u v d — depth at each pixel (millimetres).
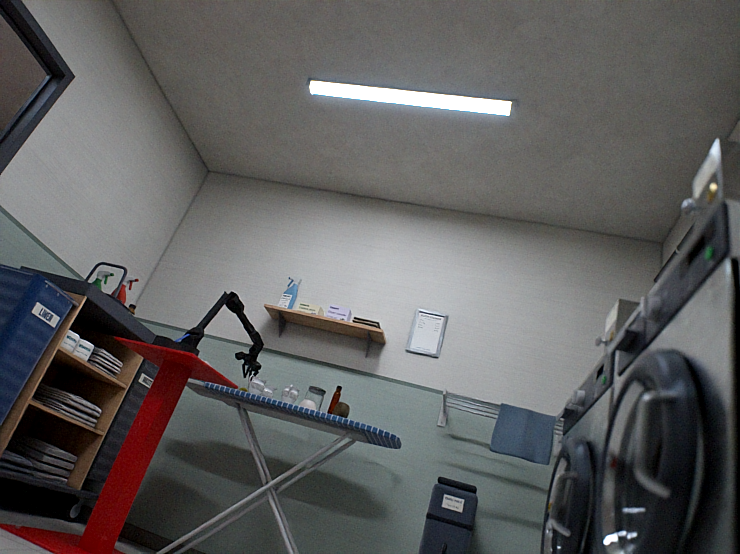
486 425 2880
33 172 2575
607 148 2776
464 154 3123
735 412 663
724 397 693
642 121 2557
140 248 3501
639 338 1161
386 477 2806
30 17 2348
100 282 2889
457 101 2726
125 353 2930
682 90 2331
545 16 2231
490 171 3189
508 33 2357
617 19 2139
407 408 2977
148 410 2238
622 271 3251
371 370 3116
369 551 2638
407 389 3032
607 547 948
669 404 787
